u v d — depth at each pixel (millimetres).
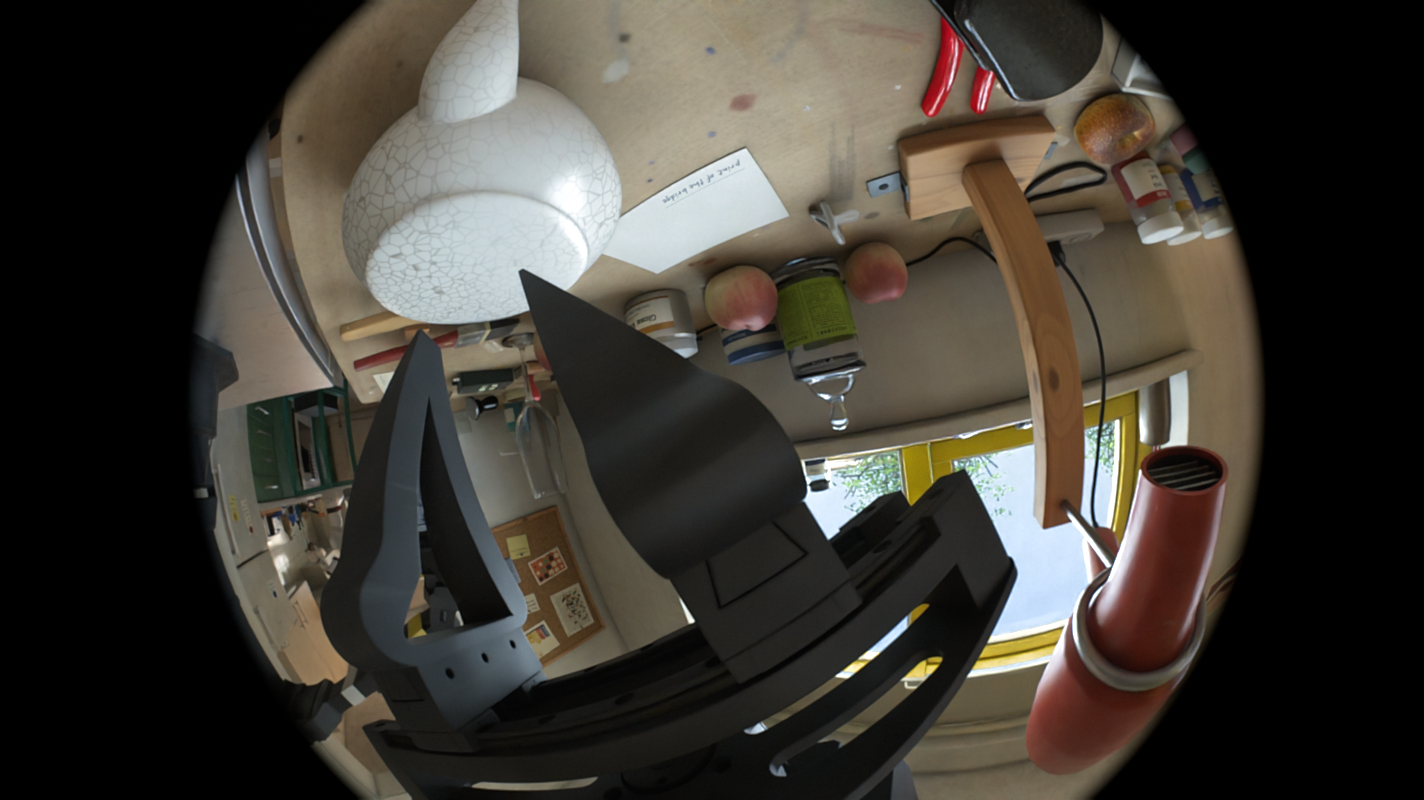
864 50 73
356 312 129
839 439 520
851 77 94
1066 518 130
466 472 61
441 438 55
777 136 144
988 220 149
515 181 61
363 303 128
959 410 430
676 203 197
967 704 444
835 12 52
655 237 237
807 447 542
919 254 383
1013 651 442
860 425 528
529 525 987
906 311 459
